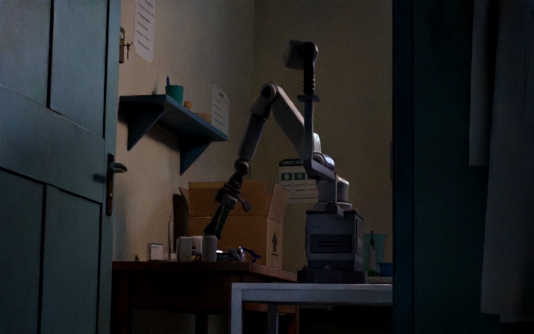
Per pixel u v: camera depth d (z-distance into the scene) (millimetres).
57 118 2789
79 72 2978
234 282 3333
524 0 1690
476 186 1856
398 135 1897
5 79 2486
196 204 4078
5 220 2479
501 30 1709
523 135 1647
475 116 1739
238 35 5192
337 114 5347
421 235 1868
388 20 5344
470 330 1827
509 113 1664
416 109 1899
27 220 2607
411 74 1906
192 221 4081
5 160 2464
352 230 3213
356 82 5344
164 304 3391
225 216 3479
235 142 5106
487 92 1740
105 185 3168
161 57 4032
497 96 1692
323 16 5431
